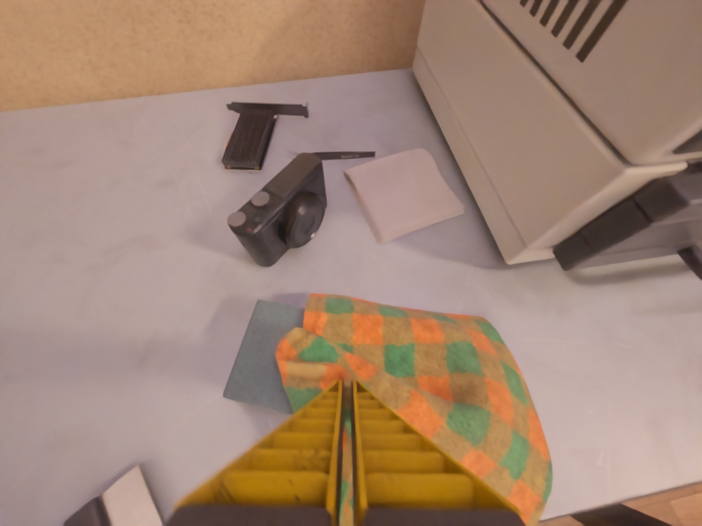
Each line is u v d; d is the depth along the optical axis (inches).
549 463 6.67
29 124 14.83
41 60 14.55
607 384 8.50
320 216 10.54
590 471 7.48
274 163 13.24
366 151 13.03
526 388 7.50
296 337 6.77
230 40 15.20
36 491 7.37
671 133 4.88
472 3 9.73
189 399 8.40
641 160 5.43
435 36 12.71
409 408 5.90
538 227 8.16
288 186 9.12
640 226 6.29
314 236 11.21
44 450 7.81
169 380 8.67
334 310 7.86
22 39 13.66
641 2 4.98
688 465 7.52
